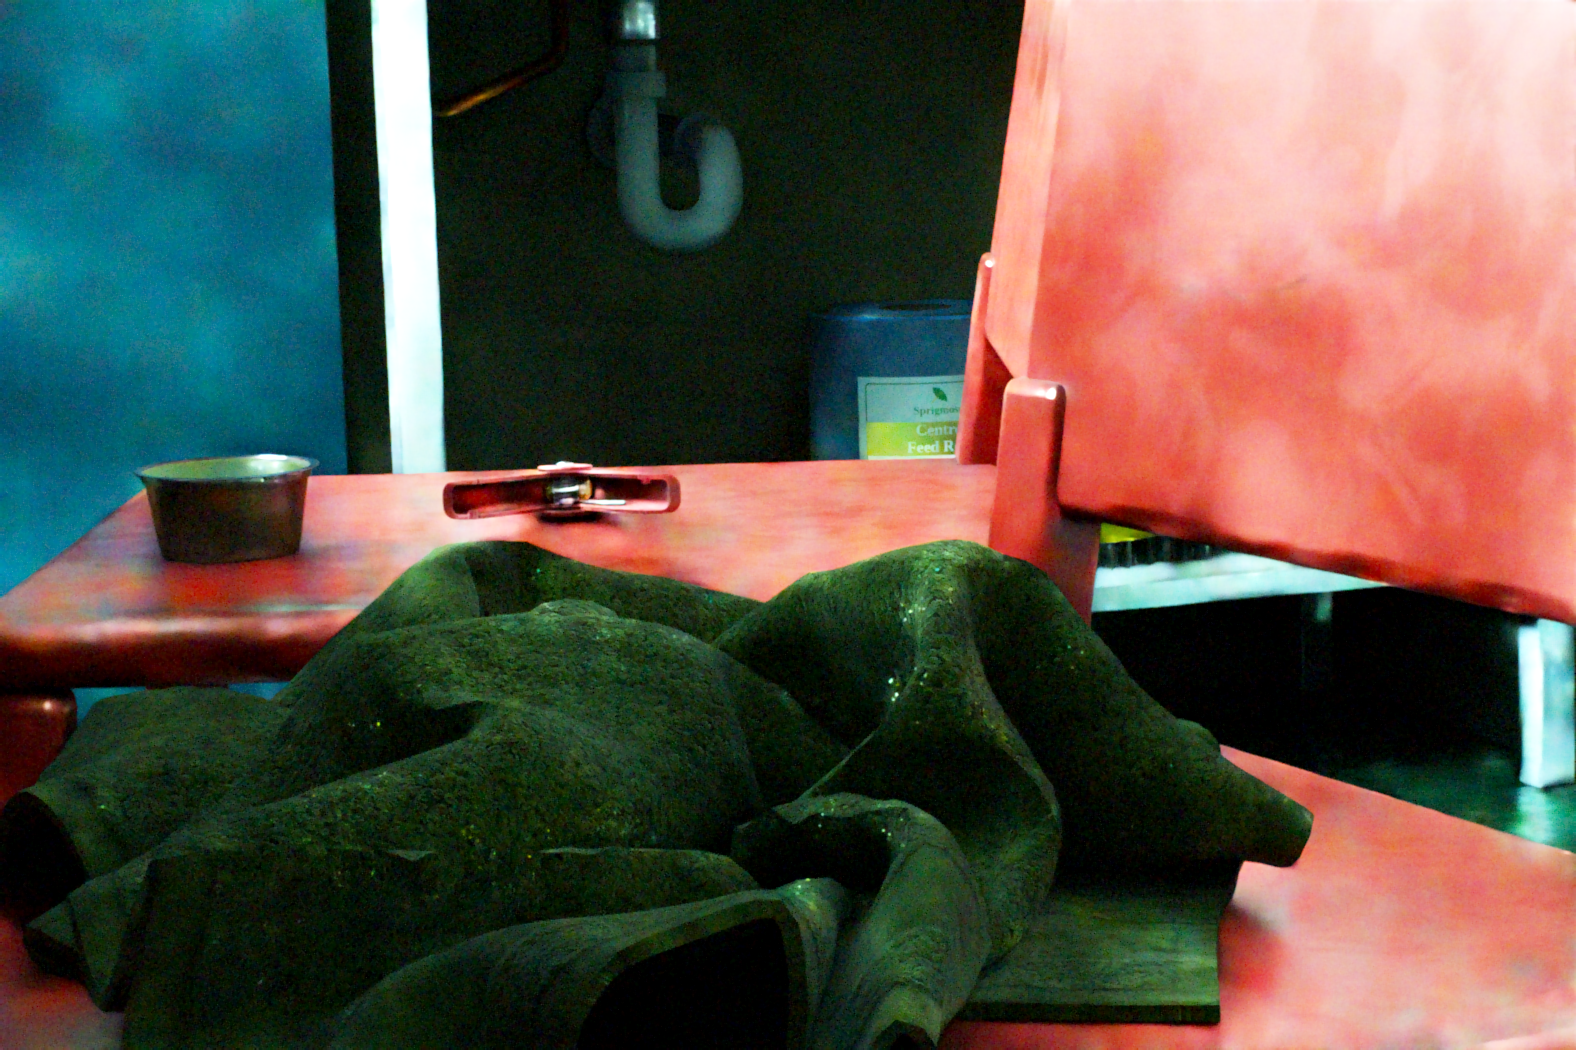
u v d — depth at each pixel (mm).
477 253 2990
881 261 3108
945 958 666
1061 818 791
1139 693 783
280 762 811
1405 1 893
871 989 662
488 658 797
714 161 2738
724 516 1433
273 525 1350
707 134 2750
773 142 3061
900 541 1351
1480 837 851
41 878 854
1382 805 888
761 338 3082
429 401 2481
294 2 2424
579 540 1379
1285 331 931
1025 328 1341
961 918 688
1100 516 1010
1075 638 785
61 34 2377
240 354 2446
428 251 2466
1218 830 777
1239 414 947
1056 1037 697
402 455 2481
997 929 727
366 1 2931
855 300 3105
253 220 2436
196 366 2437
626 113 2708
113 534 1434
